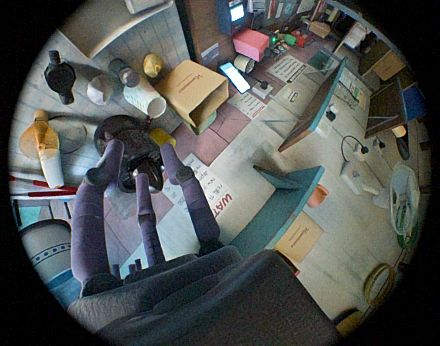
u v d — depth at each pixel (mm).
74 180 220
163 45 205
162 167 321
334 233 406
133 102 225
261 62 461
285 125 513
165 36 190
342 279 344
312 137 499
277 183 401
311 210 435
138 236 431
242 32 313
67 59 83
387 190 267
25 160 86
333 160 474
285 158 481
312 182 262
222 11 198
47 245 191
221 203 451
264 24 354
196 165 481
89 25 73
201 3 166
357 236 389
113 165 60
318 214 430
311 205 317
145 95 208
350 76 605
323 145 490
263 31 355
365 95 562
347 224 408
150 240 73
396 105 298
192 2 153
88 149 222
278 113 526
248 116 521
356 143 479
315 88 562
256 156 486
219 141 504
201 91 261
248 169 478
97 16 71
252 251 260
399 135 311
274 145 495
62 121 133
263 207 428
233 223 438
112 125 217
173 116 438
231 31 255
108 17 84
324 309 310
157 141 383
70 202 461
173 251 418
